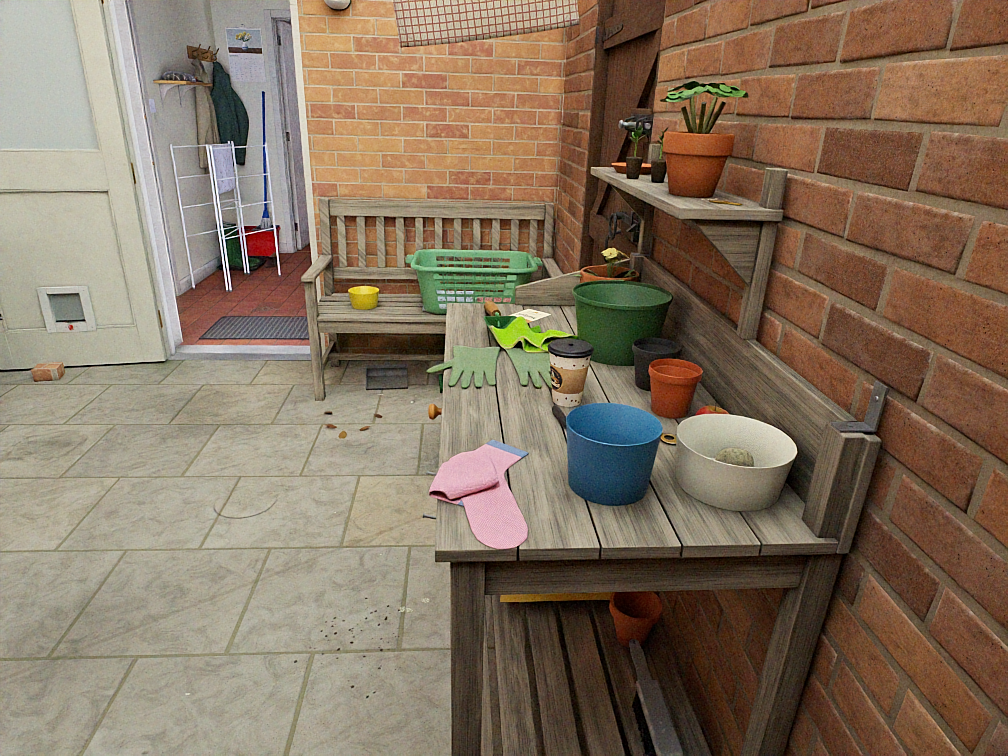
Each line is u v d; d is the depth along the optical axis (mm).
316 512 2336
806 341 986
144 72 4282
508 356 1436
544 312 1756
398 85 3169
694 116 1137
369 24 3056
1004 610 625
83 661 1683
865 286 844
